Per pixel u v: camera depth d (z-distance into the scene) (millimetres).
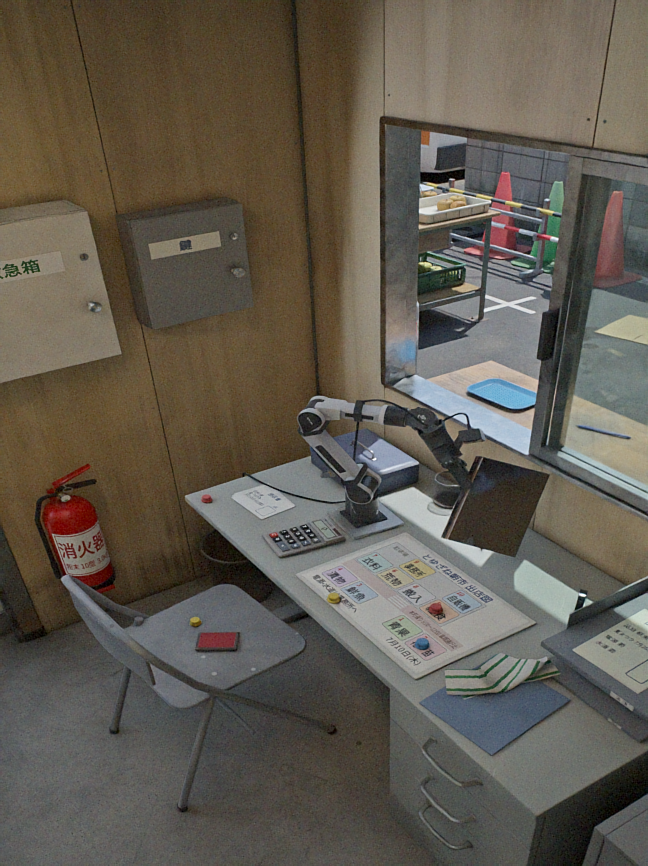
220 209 2177
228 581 2792
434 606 1888
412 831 2044
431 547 2116
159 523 2790
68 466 2486
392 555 2085
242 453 2805
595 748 1557
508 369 2605
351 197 2213
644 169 1468
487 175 6608
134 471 2619
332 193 2276
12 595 2639
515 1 1544
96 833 2142
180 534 2866
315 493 2357
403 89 1882
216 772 2290
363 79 1978
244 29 2047
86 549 2470
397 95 1906
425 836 1984
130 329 2340
